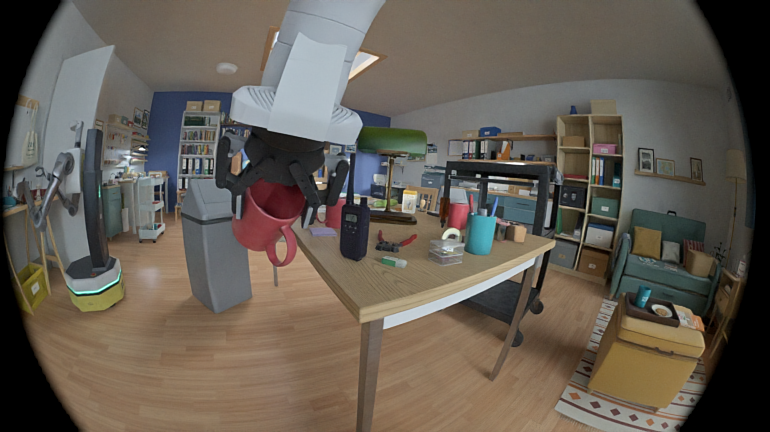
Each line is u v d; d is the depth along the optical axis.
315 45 0.134
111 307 0.696
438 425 0.607
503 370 0.888
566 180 2.337
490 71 2.668
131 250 1.556
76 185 0.517
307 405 0.678
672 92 0.841
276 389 0.726
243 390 0.662
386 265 0.462
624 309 0.592
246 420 0.513
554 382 0.701
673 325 0.279
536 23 1.398
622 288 1.209
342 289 0.346
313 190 0.243
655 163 1.294
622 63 1.239
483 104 3.579
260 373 0.796
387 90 4.018
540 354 0.947
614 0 0.577
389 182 0.988
